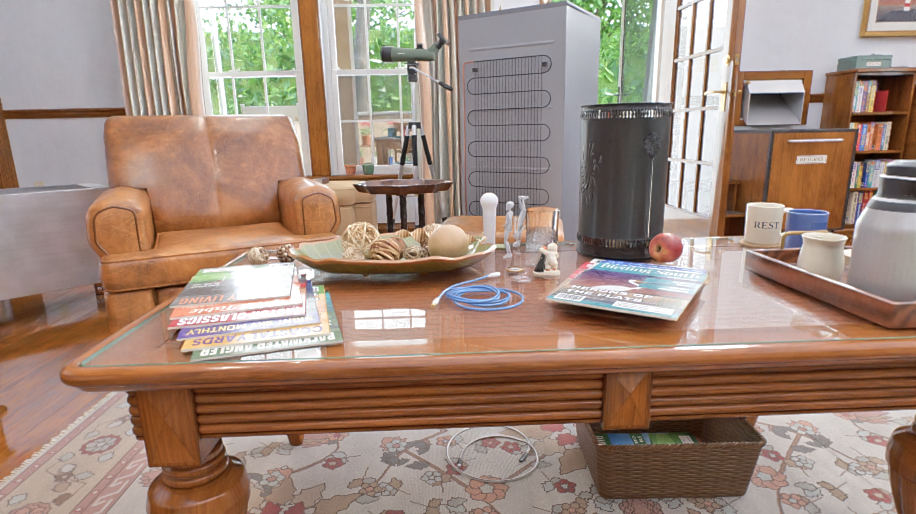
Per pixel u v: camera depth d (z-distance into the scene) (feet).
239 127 8.233
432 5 12.068
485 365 2.390
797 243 4.031
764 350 2.439
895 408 2.752
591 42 8.485
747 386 2.684
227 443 4.844
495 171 8.587
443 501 4.026
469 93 8.530
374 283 3.719
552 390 2.665
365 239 4.196
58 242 8.158
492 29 8.108
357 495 4.113
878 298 2.680
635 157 3.923
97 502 4.098
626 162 3.939
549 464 4.440
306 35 12.289
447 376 2.442
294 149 8.415
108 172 7.397
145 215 6.353
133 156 7.472
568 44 7.682
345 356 2.494
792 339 2.577
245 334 2.677
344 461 4.541
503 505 3.969
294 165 8.336
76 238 8.310
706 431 4.659
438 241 3.710
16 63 12.259
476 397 2.638
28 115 12.484
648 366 2.429
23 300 9.343
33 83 12.372
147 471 4.464
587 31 8.280
